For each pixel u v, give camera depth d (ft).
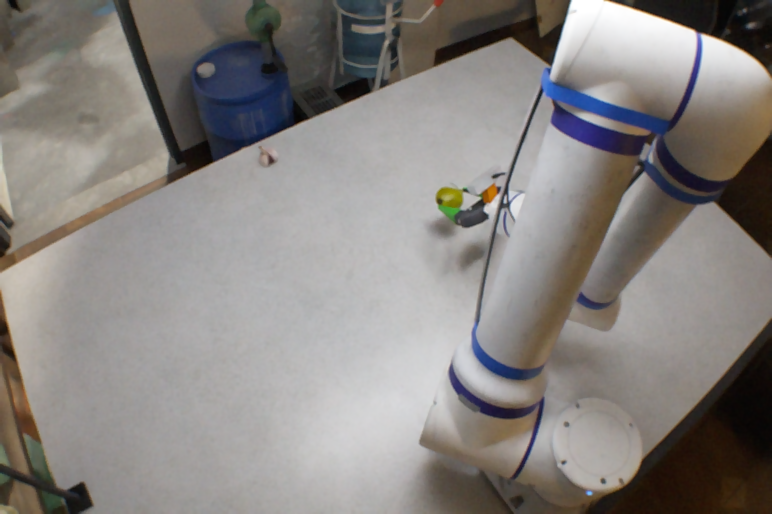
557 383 3.756
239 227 4.512
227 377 3.764
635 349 3.899
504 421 2.534
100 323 3.980
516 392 2.468
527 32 10.407
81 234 4.464
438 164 4.935
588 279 2.986
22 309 4.028
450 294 4.167
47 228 7.527
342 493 3.329
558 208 1.988
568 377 3.781
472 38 9.727
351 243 4.428
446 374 2.771
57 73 9.749
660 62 1.603
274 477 3.377
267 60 6.275
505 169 4.913
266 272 4.264
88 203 7.798
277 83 6.339
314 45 7.871
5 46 10.402
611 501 3.279
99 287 4.164
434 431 2.721
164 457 3.422
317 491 3.333
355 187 4.768
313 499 3.303
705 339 3.936
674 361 3.837
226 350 3.882
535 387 2.513
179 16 6.273
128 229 4.495
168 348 3.879
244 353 3.872
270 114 6.531
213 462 3.419
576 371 3.806
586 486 2.437
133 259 4.321
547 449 2.577
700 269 4.313
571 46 1.681
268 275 4.249
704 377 3.754
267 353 3.875
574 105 1.793
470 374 2.538
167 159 8.302
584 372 3.801
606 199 1.926
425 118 5.287
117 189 7.953
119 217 4.570
